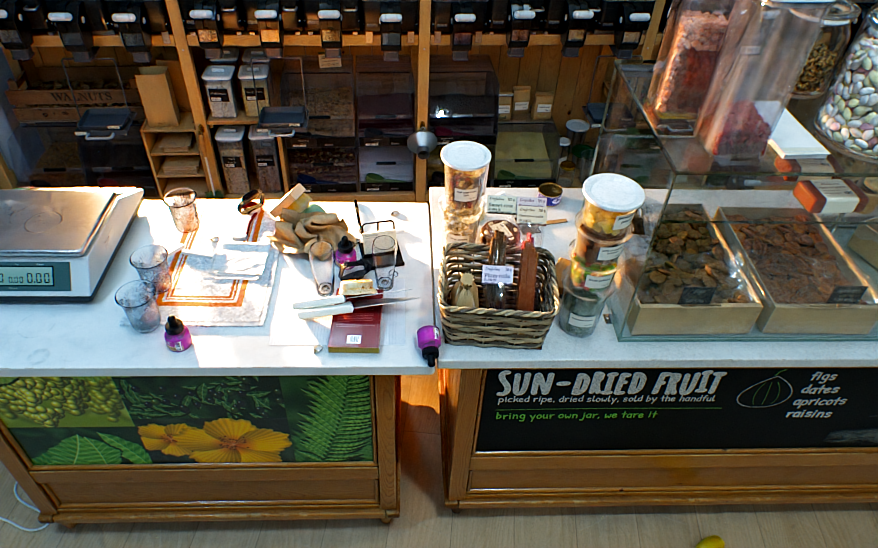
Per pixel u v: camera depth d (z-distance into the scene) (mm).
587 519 1987
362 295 1449
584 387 1573
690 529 1975
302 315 1433
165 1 2274
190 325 1426
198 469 1694
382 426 1580
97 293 1493
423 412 2258
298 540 1906
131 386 1469
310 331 1429
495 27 2416
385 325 1450
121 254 1596
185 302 1476
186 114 2720
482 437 1705
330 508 1854
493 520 1974
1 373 1335
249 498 1824
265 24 2240
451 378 1941
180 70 2610
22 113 2736
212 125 2656
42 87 2814
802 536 1971
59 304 1463
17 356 1349
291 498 1832
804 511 2032
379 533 1931
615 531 1962
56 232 1446
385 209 1771
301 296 1509
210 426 1585
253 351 1381
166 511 1833
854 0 2546
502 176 2969
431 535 1932
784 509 2035
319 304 1439
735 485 1923
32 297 1438
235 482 1763
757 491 1928
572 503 1904
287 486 1787
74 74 2860
